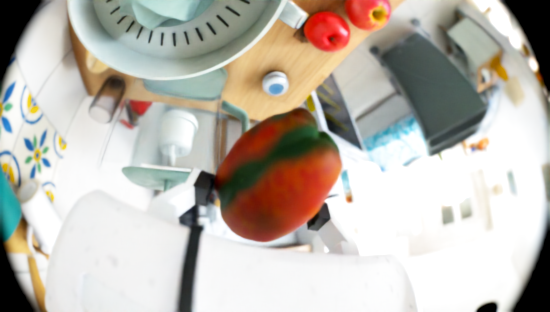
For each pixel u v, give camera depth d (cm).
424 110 67.9
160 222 5.8
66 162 19.8
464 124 58.0
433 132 62.0
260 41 26.0
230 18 10.2
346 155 81.1
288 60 30.6
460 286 87.7
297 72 33.8
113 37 7.6
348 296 5.5
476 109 39.2
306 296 5.3
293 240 199.0
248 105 42.7
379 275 6.7
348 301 5.3
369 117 176.2
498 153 91.6
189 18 8.0
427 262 234.6
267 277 5.6
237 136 155.8
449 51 77.8
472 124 52.7
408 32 77.5
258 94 39.3
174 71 11.9
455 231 226.9
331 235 10.2
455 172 257.5
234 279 5.1
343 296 5.5
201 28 10.5
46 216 7.5
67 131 18.6
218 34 11.3
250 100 41.0
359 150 83.9
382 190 358.6
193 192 9.1
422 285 159.1
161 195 7.5
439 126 60.0
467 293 63.4
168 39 10.5
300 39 26.0
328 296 5.4
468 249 162.9
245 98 40.1
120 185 57.4
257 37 9.8
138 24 8.0
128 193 67.9
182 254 5.1
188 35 10.8
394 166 220.8
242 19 10.3
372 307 5.1
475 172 201.8
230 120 159.3
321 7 19.6
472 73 53.4
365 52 104.2
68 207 19.7
